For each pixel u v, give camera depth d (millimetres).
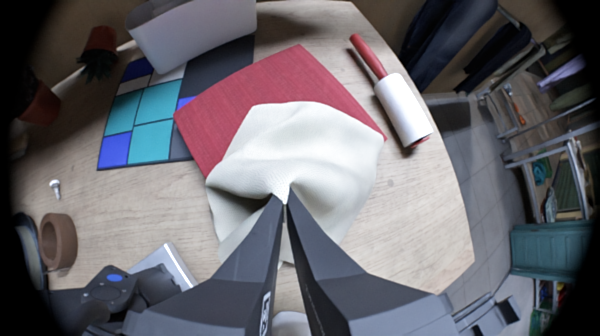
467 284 886
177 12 164
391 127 262
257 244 57
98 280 64
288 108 206
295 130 187
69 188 158
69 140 178
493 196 1144
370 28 339
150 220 180
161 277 133
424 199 236
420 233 221
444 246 219
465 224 234
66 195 153
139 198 184
